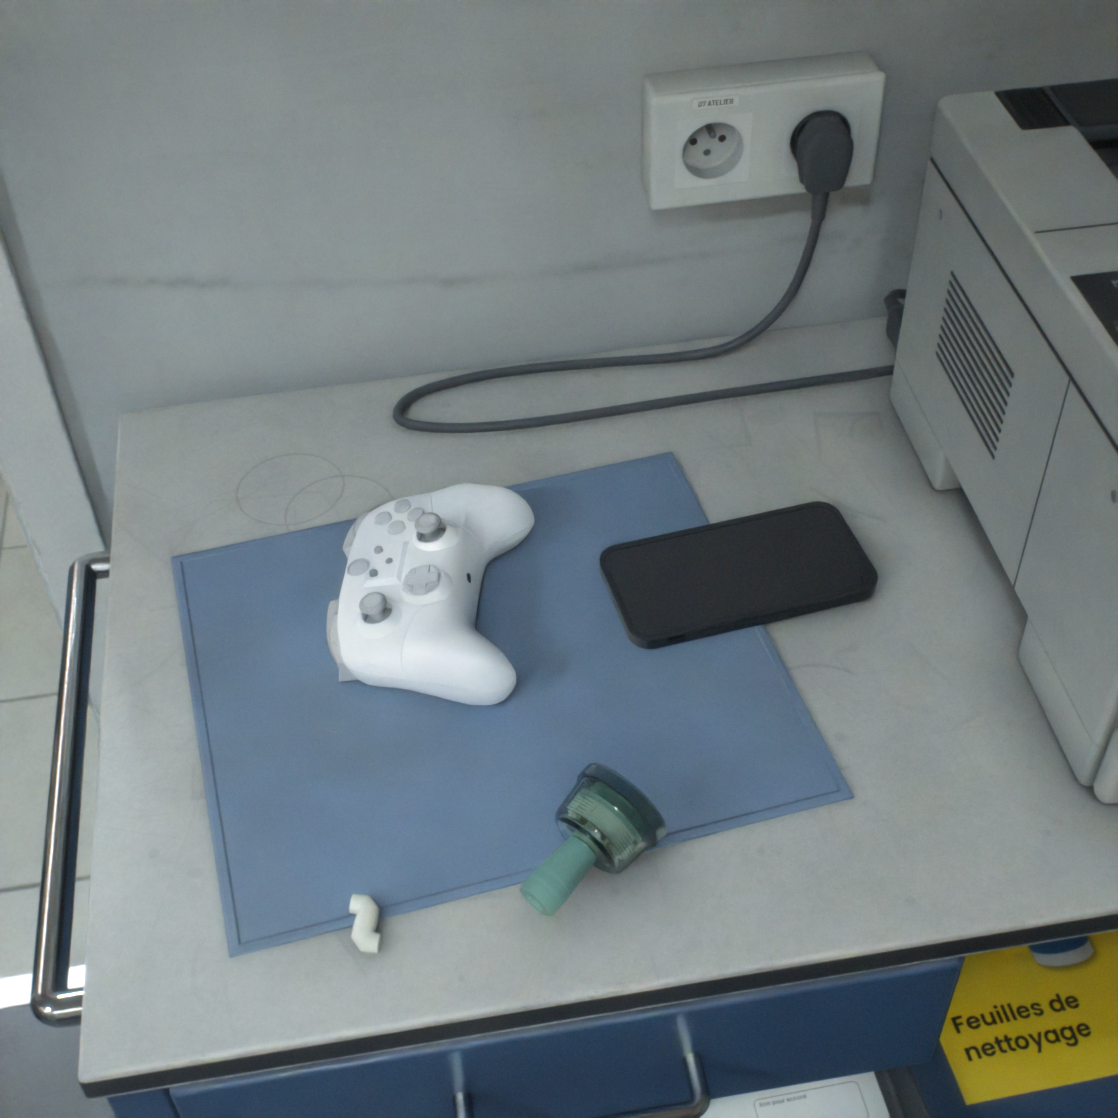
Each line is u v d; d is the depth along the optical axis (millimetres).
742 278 1090
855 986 754
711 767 813
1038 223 776
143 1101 735
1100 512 727
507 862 774
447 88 950
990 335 834
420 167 986
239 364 1072
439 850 781
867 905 752
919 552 927
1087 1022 1143
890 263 1102
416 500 911
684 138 957
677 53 959
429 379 1066
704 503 965
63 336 1033
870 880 762
